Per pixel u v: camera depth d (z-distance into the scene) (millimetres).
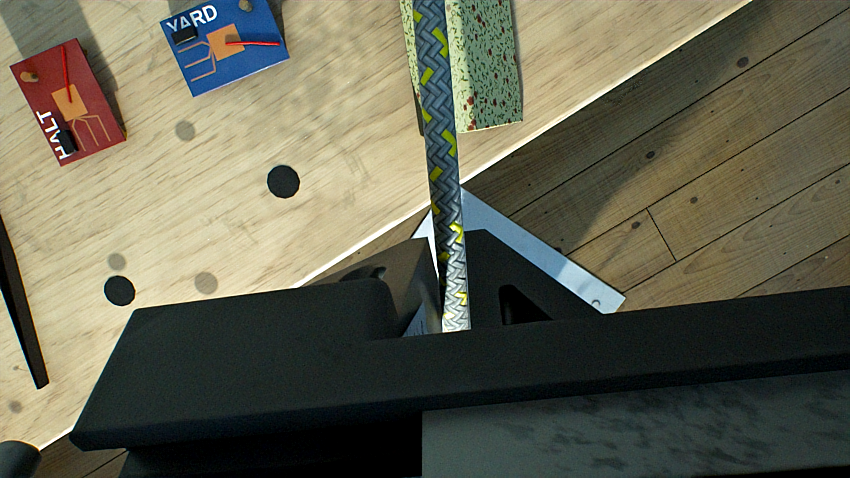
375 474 60
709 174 1191
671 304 1259
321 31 292
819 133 1167
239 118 303
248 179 310
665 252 1232
